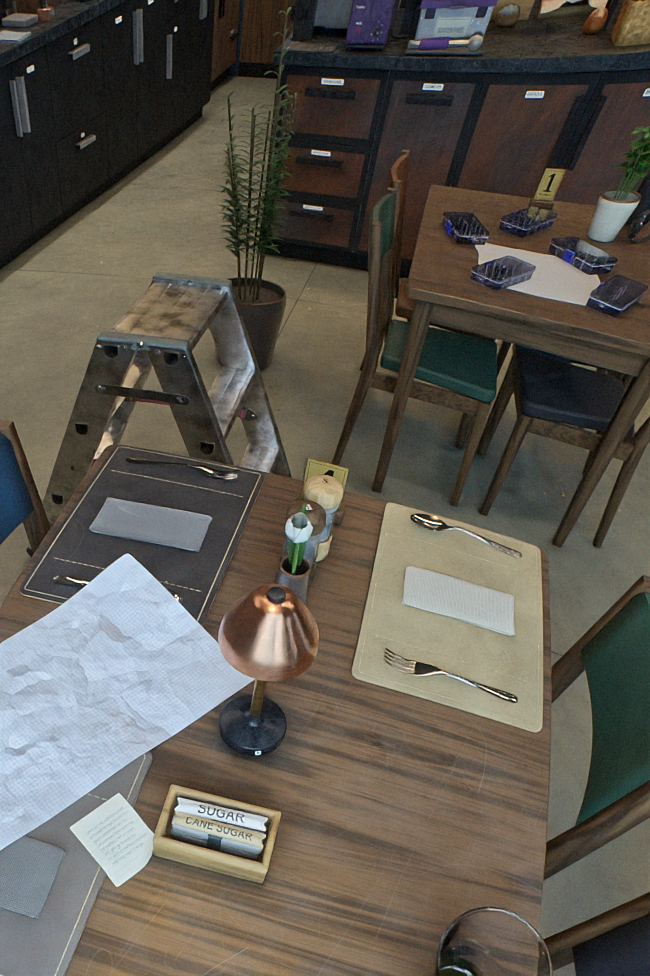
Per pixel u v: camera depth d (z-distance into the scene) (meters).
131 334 1.333
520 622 0.942
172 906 0.750
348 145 2.736
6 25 2.869
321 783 0.821
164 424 2.417
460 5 2.379
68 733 0.851
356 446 2.357
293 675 0.690
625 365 1.547
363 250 3.120
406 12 2.602
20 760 0.833
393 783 0.820
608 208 1.717
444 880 0.759
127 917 0.745
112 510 1.044
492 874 0.761
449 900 0.747
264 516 1.053
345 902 0.749
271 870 0.769
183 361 1.337
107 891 0.759
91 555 1.004
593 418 1.768
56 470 1.705
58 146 3.229
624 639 0.878
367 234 3.042
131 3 3.487
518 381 1.885
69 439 1.606
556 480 2.306
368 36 2.469
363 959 0.718
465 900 0.746
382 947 0.723
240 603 0.681
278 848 0.782
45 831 0.789
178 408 1.446
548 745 0.845
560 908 1.505
